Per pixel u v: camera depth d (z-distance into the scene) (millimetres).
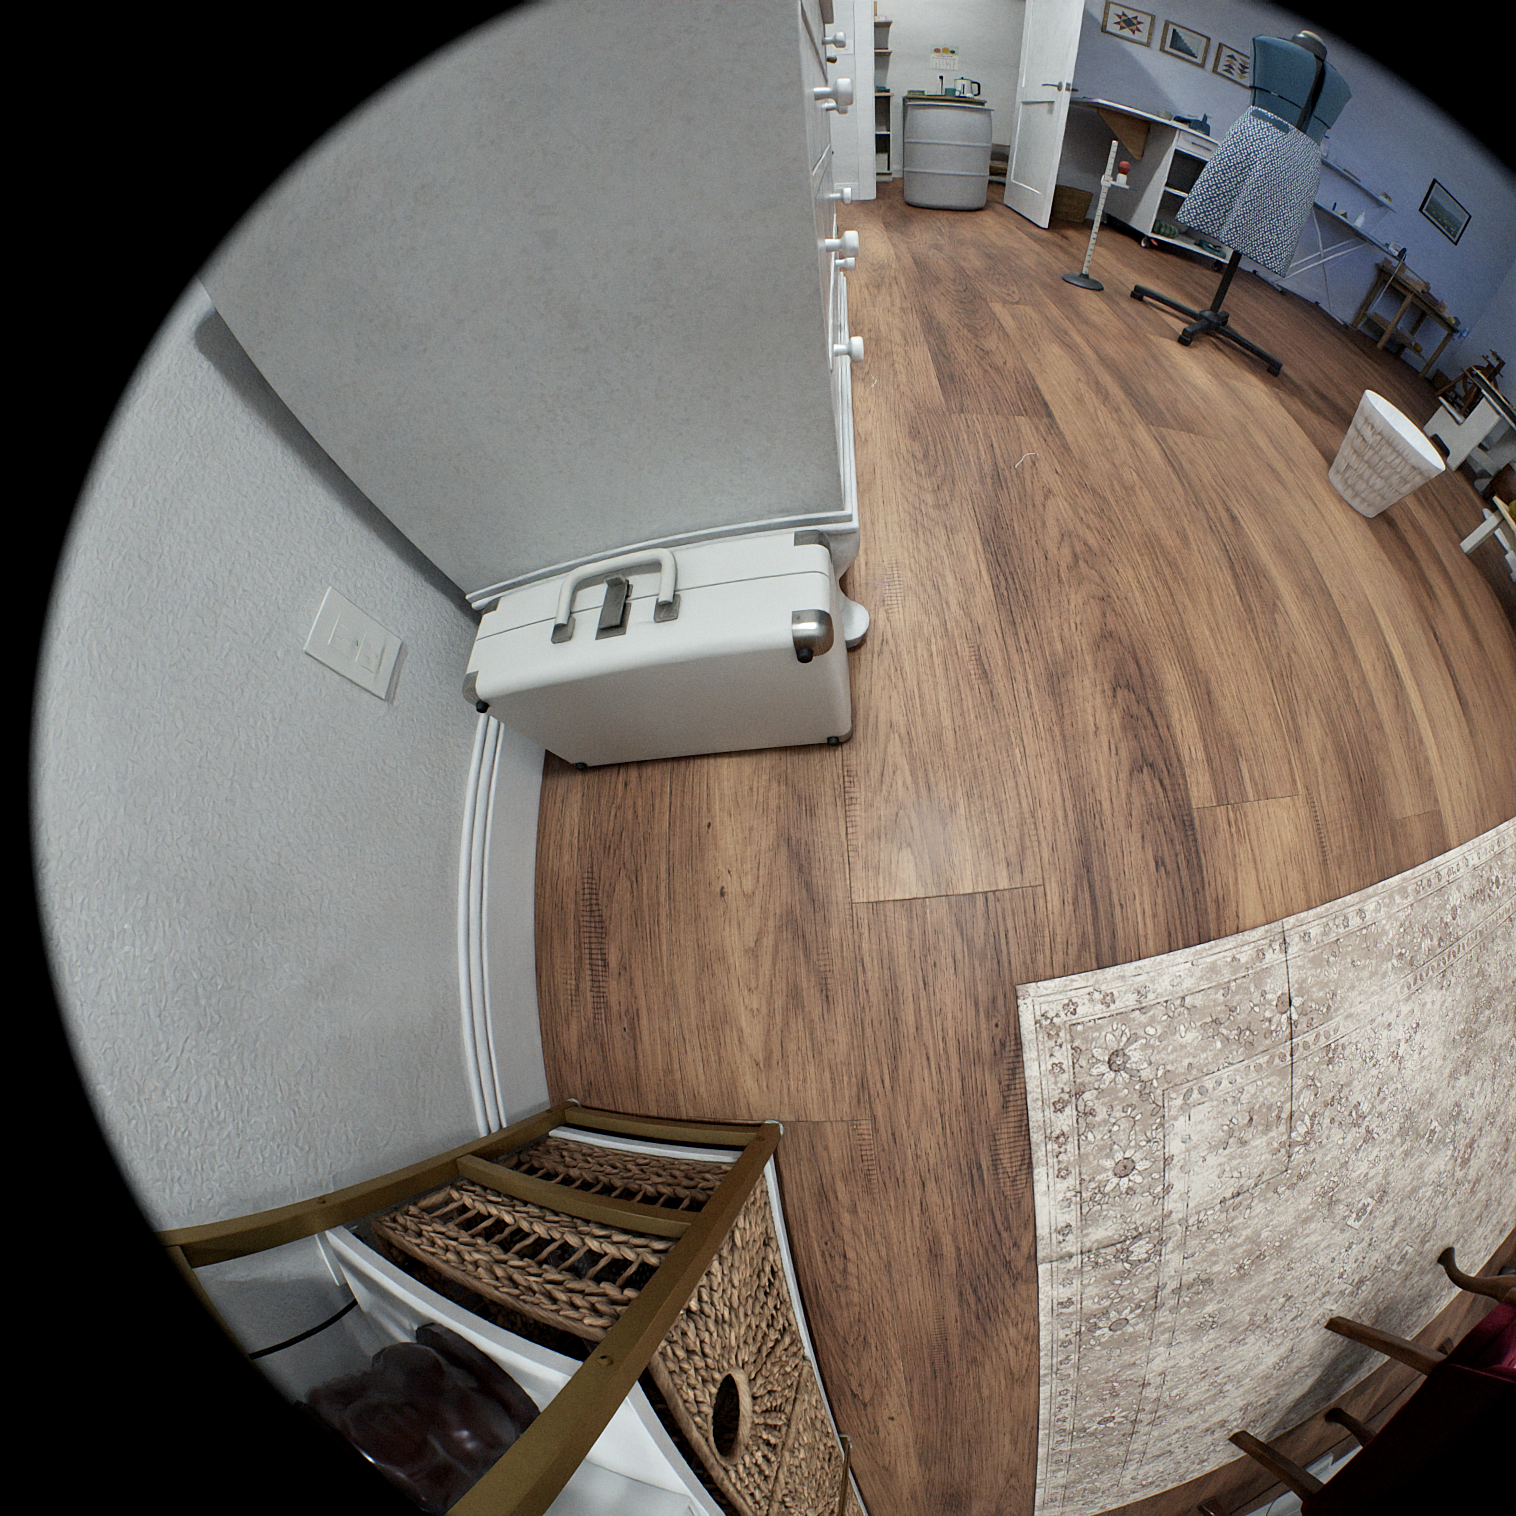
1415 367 1747
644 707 453
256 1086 97
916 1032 518
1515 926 506
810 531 405
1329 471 833
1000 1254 432
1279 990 516
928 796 593
